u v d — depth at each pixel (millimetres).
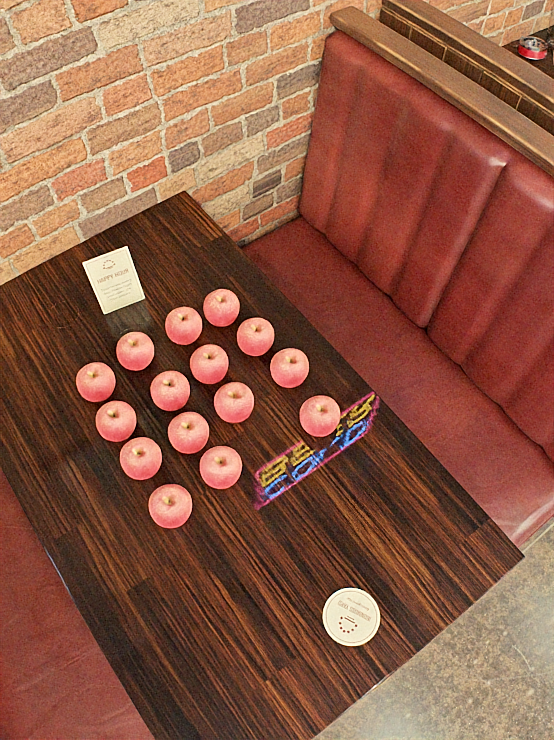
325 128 1547
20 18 961
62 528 1093
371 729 1563
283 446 1173
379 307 1706
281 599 1028
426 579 1042
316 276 1769
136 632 1001
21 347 1294
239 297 1354
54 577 1338
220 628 1005
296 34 1362
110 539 1083
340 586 1038
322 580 1044
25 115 1109
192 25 1181
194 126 1396
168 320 1247
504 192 1182
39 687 1221
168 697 949
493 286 1336
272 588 1038
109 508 1112
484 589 1030
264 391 1234
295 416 1205
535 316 1272
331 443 1175
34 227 1328
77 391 1238
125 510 1110
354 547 1073
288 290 1743
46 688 1221
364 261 1694
